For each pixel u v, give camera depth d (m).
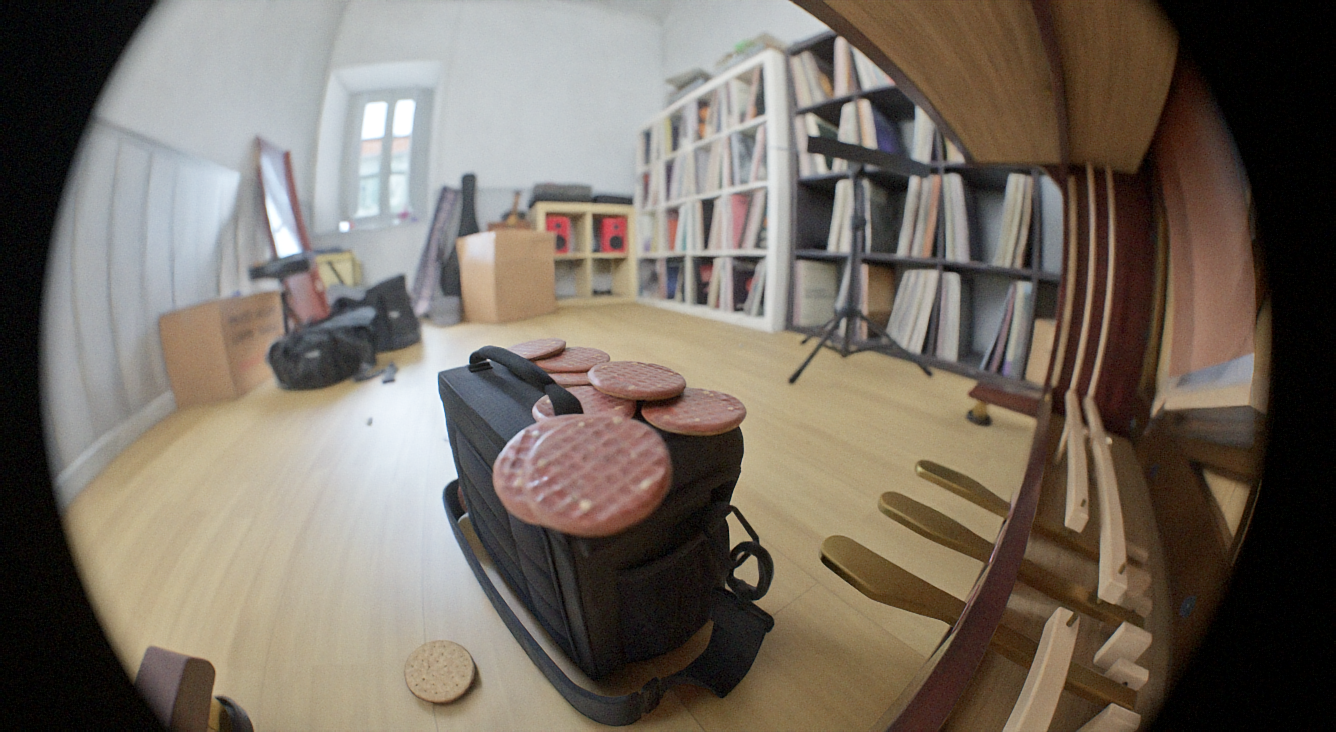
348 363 0.876
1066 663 0.053
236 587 0.166
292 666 0.129
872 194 1.222
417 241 2.296
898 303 1.164
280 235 1.172
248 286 1.054
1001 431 0.579
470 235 2.288
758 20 1.780
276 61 0.764
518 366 0.230
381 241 2.146
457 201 2.196
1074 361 0.423
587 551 0.146
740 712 0.184
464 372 0.308
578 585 0.169
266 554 0.236
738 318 1.887
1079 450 0.233
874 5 0.210
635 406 0.221
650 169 2.432
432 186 2.253
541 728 0.165
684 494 0.192
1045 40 0.109
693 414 0.210
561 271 2.951
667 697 0.201
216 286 0.776
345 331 0.906
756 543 0.188
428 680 0.178
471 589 0.295
